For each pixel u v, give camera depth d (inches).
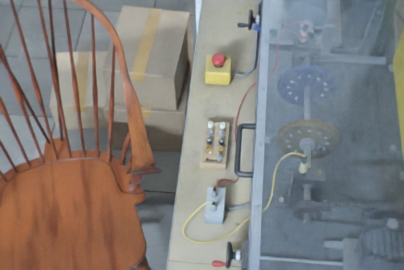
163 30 95.84
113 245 76.39
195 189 63.51
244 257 56.33
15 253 76.09
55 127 109.00
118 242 76.62
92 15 72.82
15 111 111.08
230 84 71.26
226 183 63.86
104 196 81.04
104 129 108.62
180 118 97.92
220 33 75.80
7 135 108.14
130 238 76.93
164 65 91.81
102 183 82.34
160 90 93.31
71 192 81.83
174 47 93.81
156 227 97.82
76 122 106.98
